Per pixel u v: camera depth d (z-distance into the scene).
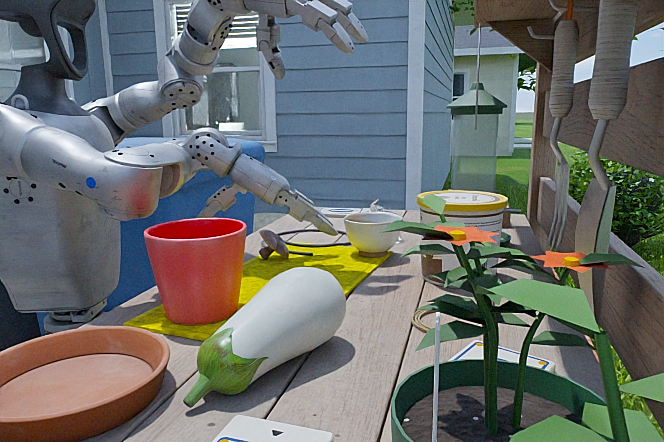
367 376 0.434
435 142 5.712
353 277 0.683
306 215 0.711
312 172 4.305
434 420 0.196
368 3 3.926
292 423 0.369
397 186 4.148
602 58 0.389
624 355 0.439
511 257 0.209
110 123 0.873
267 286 0.453
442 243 0.641
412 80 3.941
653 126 0.392
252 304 0.430
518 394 0.226
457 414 0.242
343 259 0.769
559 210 0.651
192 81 0.807
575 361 0.456
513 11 0.848
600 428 0.103
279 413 0.381
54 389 0.403
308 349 0.450
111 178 0.537
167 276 0.514
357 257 0.779
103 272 0.781
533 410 0.245
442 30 6.105
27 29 0.715
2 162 0.581
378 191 4.194
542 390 0.263
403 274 0.708
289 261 0.761
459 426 0.232
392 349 0.483
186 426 0.367
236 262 0.535
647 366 0.383
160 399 0.402
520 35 0.928
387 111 4.044
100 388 0.404
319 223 0.715
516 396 0.226
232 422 0.357
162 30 4.391
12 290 0.726
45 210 0.684
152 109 0.848
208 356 0.388
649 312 0.383
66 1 0.688
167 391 0.414
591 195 0.442
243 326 0.406
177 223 0.586
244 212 1.865
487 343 0.228
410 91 3.960
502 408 0.246
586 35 0.647
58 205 0.686
